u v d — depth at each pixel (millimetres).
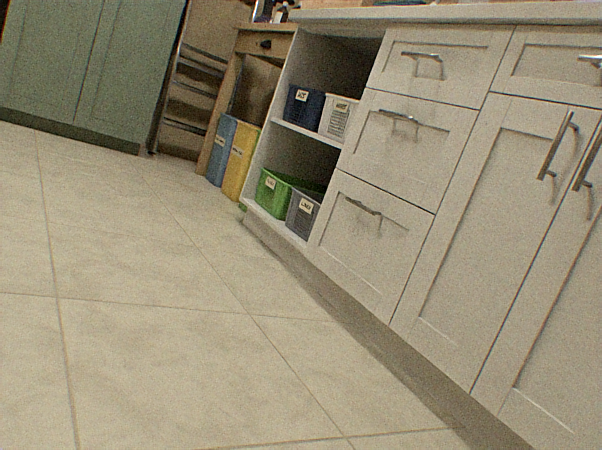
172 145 3238
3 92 2320
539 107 990
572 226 892
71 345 854
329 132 1710
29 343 818
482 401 975
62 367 789
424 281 1153
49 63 2376
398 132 1333
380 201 1330
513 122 1033
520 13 1038
